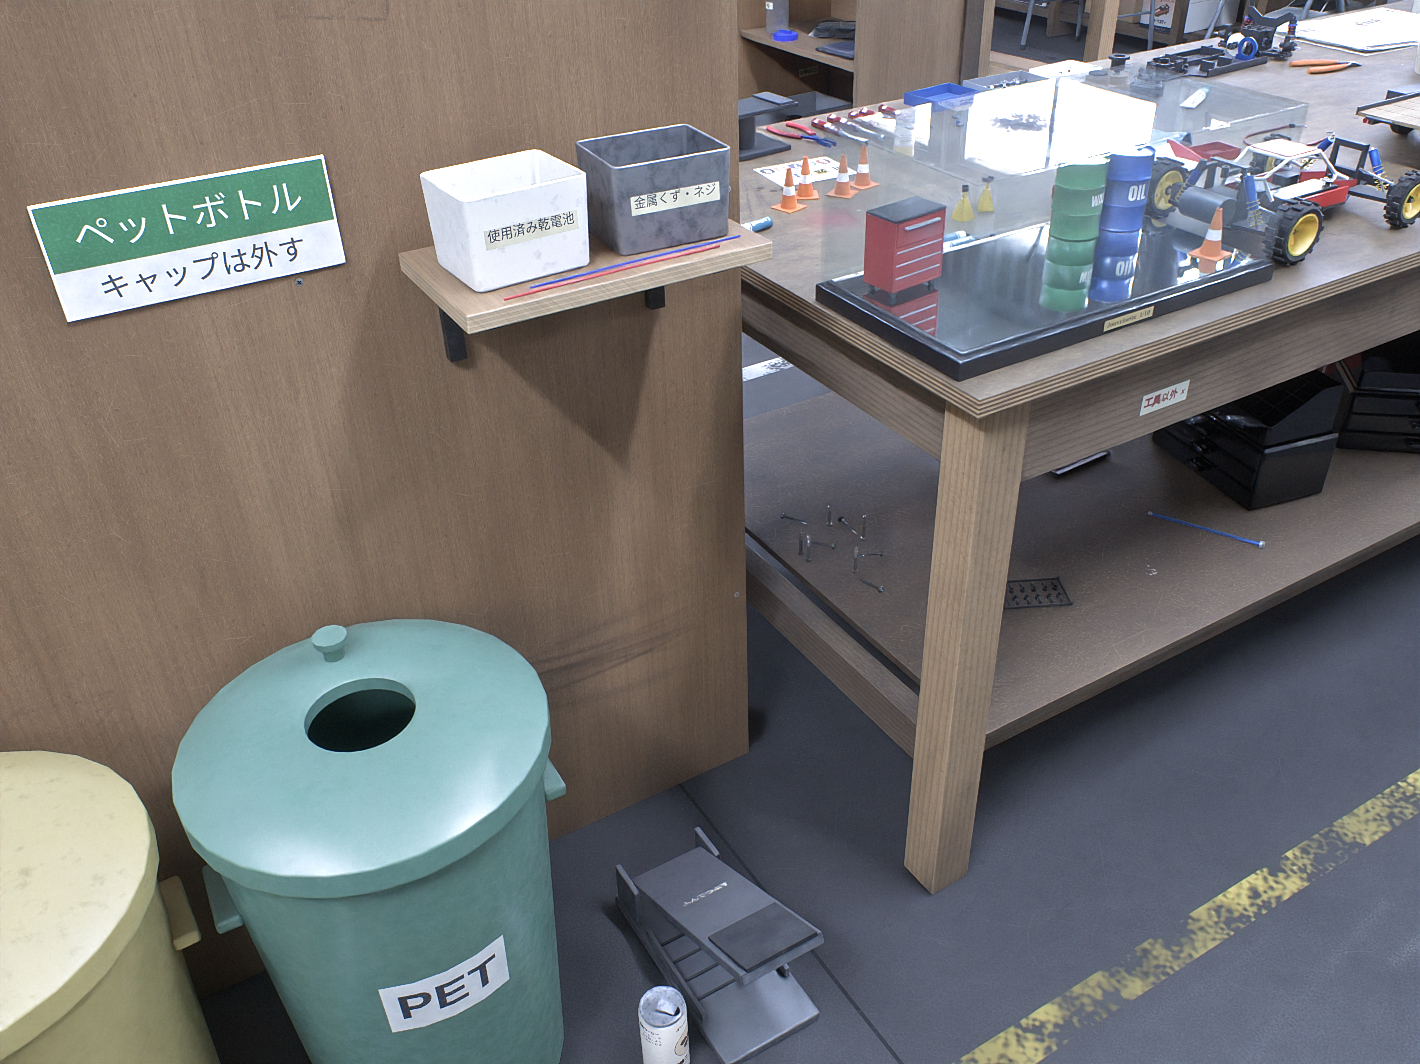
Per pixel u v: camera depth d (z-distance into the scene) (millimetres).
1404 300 1465
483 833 1015
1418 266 1395
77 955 900
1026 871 1575
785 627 1702
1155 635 1582
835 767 1742
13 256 970
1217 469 1856
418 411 1225
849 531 1806
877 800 1686
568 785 1605
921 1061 1355
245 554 1200
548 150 1164
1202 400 1341
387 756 1038
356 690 1134
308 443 1179
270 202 1049
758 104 1756
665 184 1086
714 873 1466
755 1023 1385
